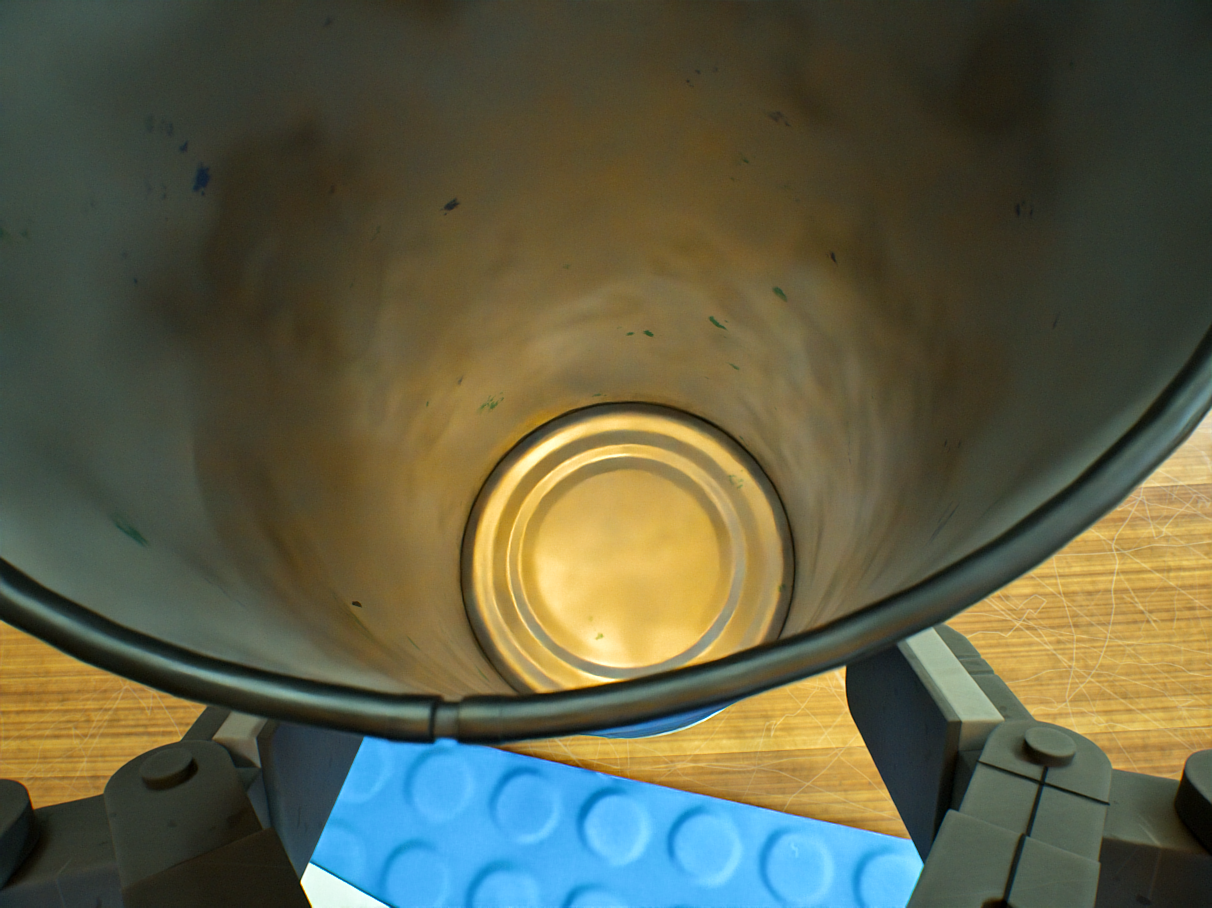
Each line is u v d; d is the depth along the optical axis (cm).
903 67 9.9
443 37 11.6
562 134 14.1
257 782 9.1
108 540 5.9
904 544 10.2
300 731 10.1
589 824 21.4
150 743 22.8
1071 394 6.3
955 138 9.7
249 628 6.5
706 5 11.2
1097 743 21.6
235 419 10.9
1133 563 23.2
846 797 21.5
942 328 11.1
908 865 20.7
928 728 9.9
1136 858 8.0
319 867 21.3
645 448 24.7
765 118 12.6
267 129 10.7
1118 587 23.0
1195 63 5.7
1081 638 22.6
